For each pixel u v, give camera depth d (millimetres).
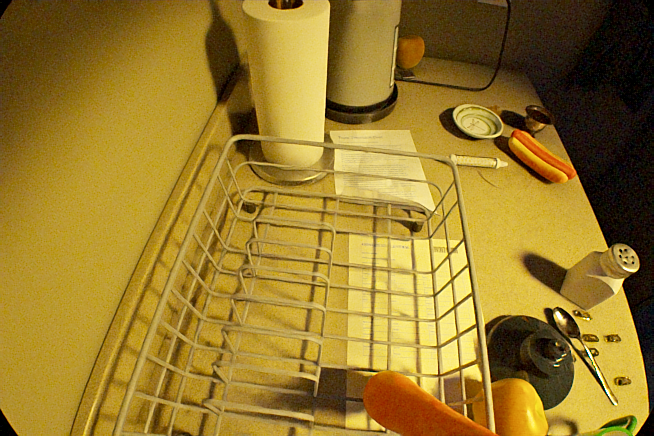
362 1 438
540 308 398
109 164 260
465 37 715
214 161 454
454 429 198
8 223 170
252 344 361
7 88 155
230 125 500
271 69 369
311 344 364
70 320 229
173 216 355
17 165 172
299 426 295
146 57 288
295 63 363
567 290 398
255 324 375
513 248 451
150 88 304
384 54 517
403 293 380
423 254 439
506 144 583
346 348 363
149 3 276
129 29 257
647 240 778
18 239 178
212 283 376
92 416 235
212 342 360
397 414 247
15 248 176
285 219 345
